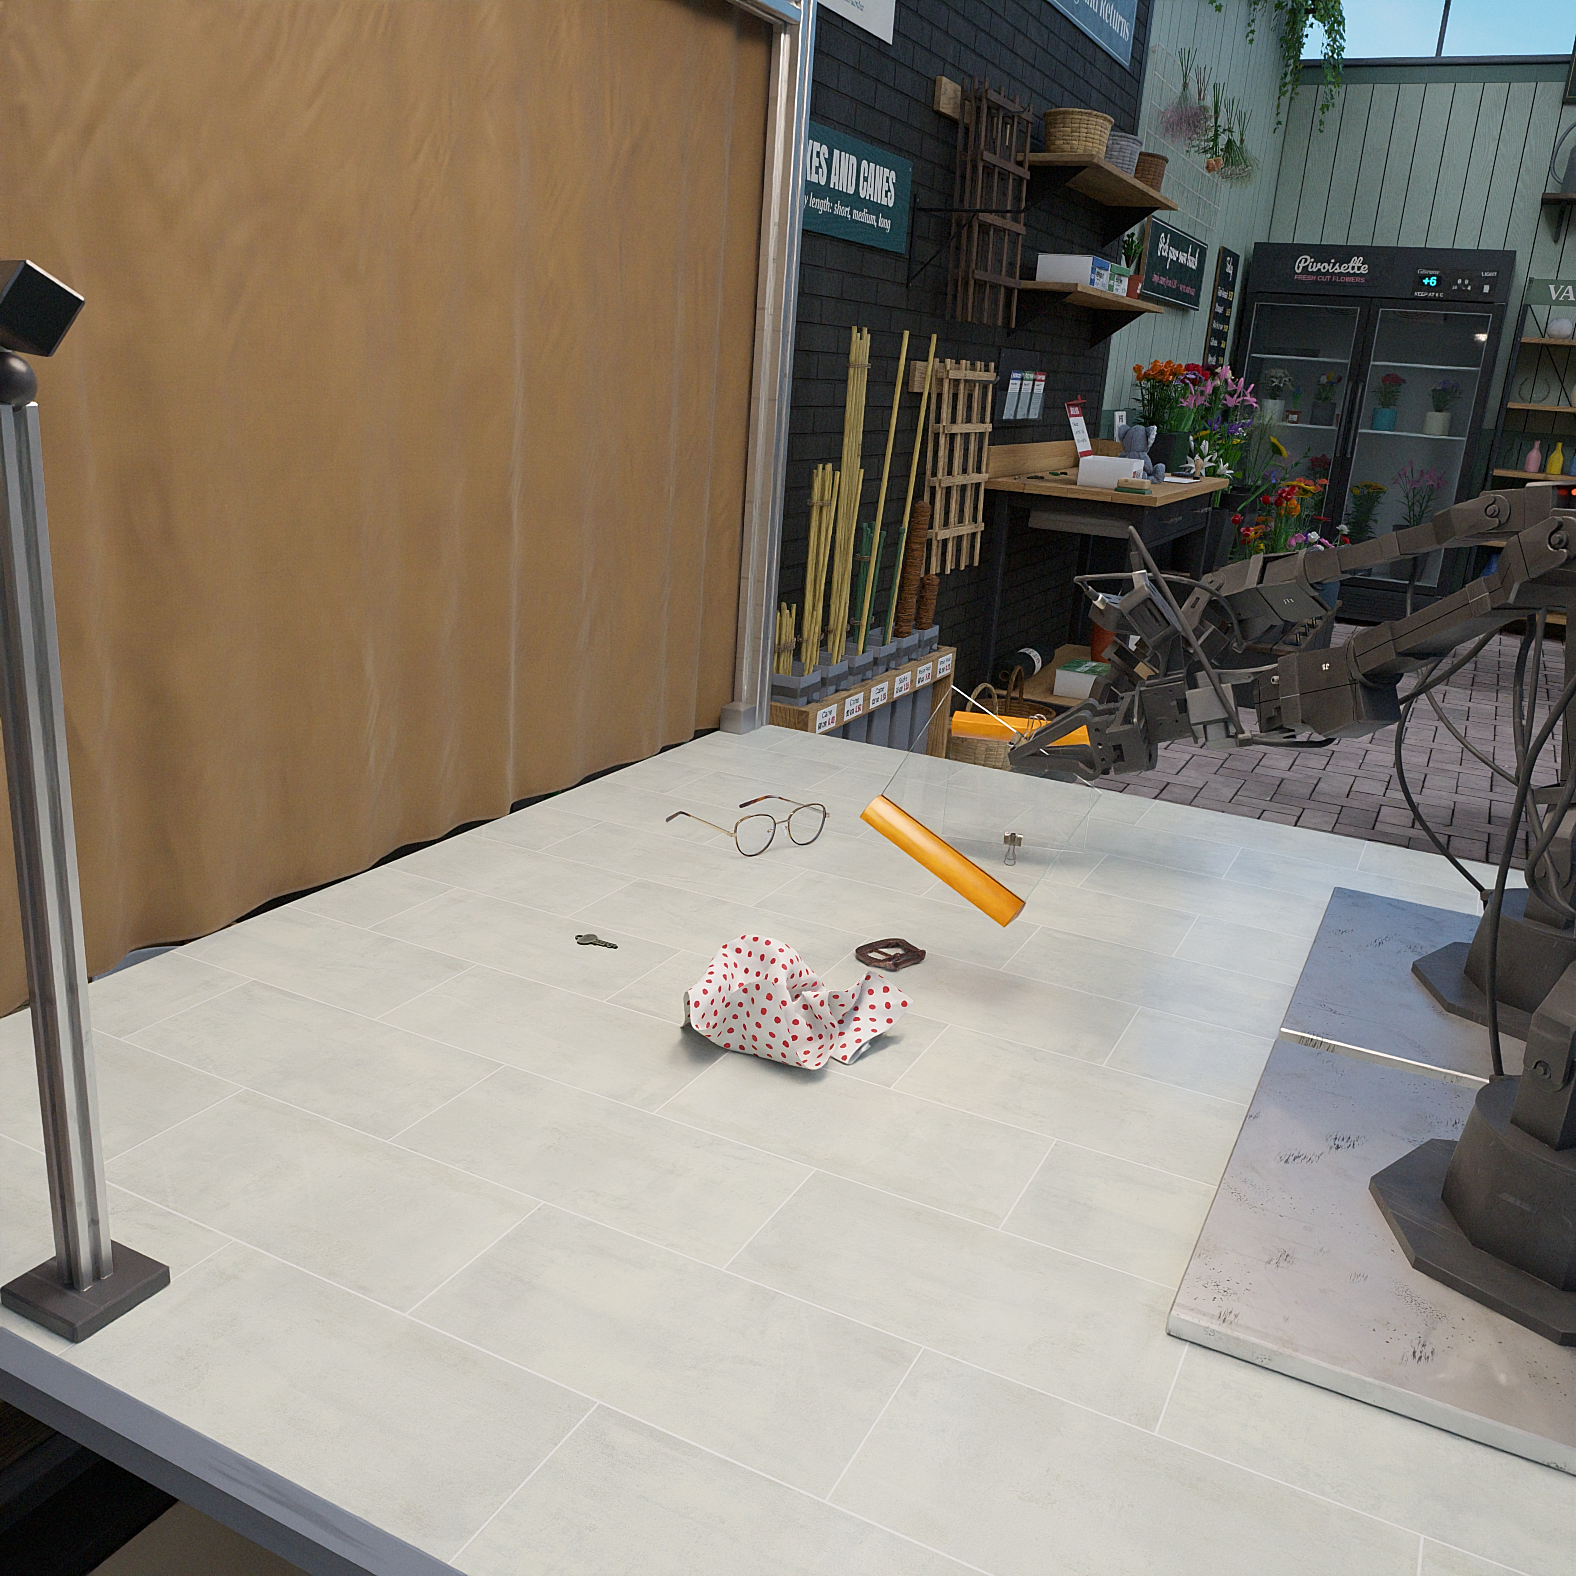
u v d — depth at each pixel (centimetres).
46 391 98.7
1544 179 759.0
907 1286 81.3
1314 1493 68.1
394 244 126.8
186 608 112.8
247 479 117.0
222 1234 81.6
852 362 317.6
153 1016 106.2
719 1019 104.1
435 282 131.7
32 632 64.4
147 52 100.9
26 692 64.6
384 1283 78.4
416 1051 103.9
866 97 326.5
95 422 104.0
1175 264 613.0
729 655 197.1
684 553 182.1
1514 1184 82.3
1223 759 487.4
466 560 144.8
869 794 173.3
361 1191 86.6
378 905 129.6
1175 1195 92.4
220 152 108.0
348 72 116.9
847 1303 79.5
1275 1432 71.9
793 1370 73.9
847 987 119.6
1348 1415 73.5
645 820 158.0
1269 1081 105.1
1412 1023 116.6
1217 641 141.4
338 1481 64.7
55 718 66.2
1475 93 763.8
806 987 111.9
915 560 356.4
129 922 116.0
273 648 123.4
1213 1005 121.1
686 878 141.6
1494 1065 90.1
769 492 189.5
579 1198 87.5
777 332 183.6
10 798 66.9
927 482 394.5
